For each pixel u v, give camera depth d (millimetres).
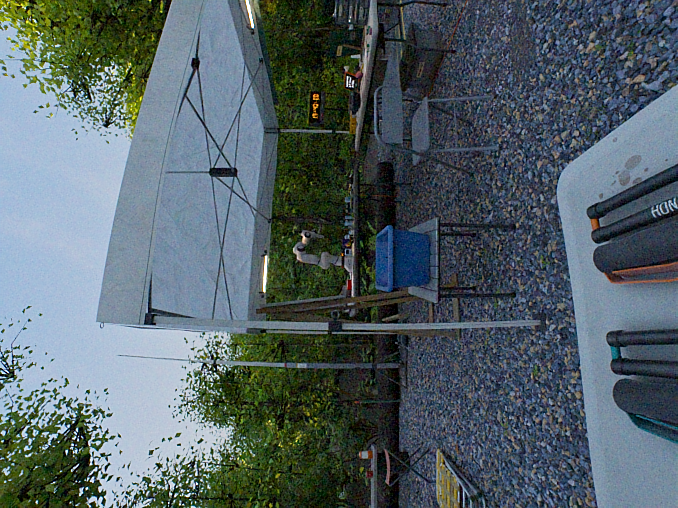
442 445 2780
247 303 4425
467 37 2428
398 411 4621
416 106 4055
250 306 4433
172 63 1790
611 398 305
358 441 5691
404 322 4298
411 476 3686
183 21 1884
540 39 1515
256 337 7875
